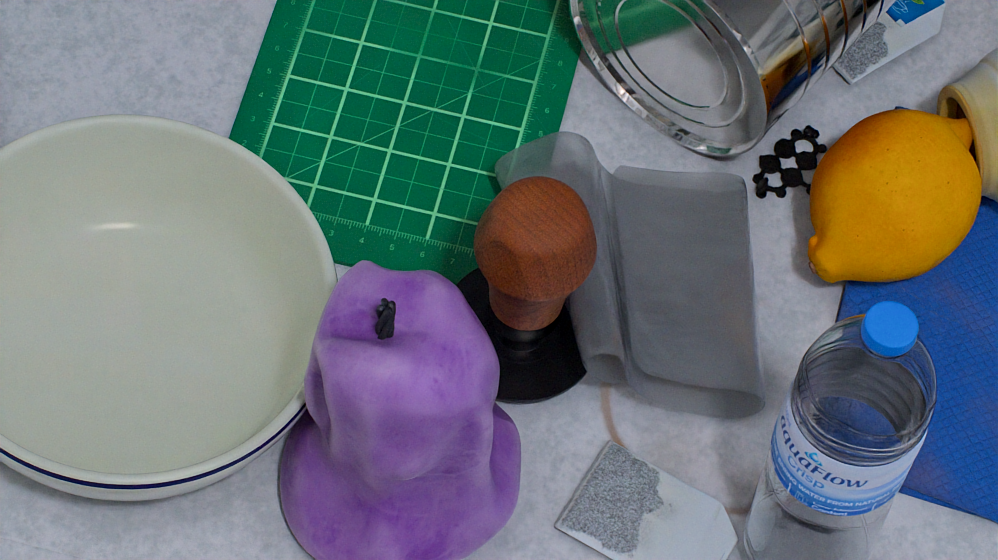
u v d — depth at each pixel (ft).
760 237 3.685
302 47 3.791
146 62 3.771
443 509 3.303
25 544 3.380
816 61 3.591
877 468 3.057
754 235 3.686
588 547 3.425
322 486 3.340
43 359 3.454
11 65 3.754
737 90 3.580
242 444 3.261
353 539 3.322
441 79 3.778
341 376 3.110
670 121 3.749
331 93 3.753
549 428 3.510
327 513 3.345
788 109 3.625
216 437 3.422
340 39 3.803
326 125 3.725
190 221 3.548
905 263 3.506
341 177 3.682
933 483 3.485
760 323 3.613
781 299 3.635
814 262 3.537
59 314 3.489
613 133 3.759
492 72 3.789
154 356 3.484
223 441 3.414
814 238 3.549
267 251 3.507
